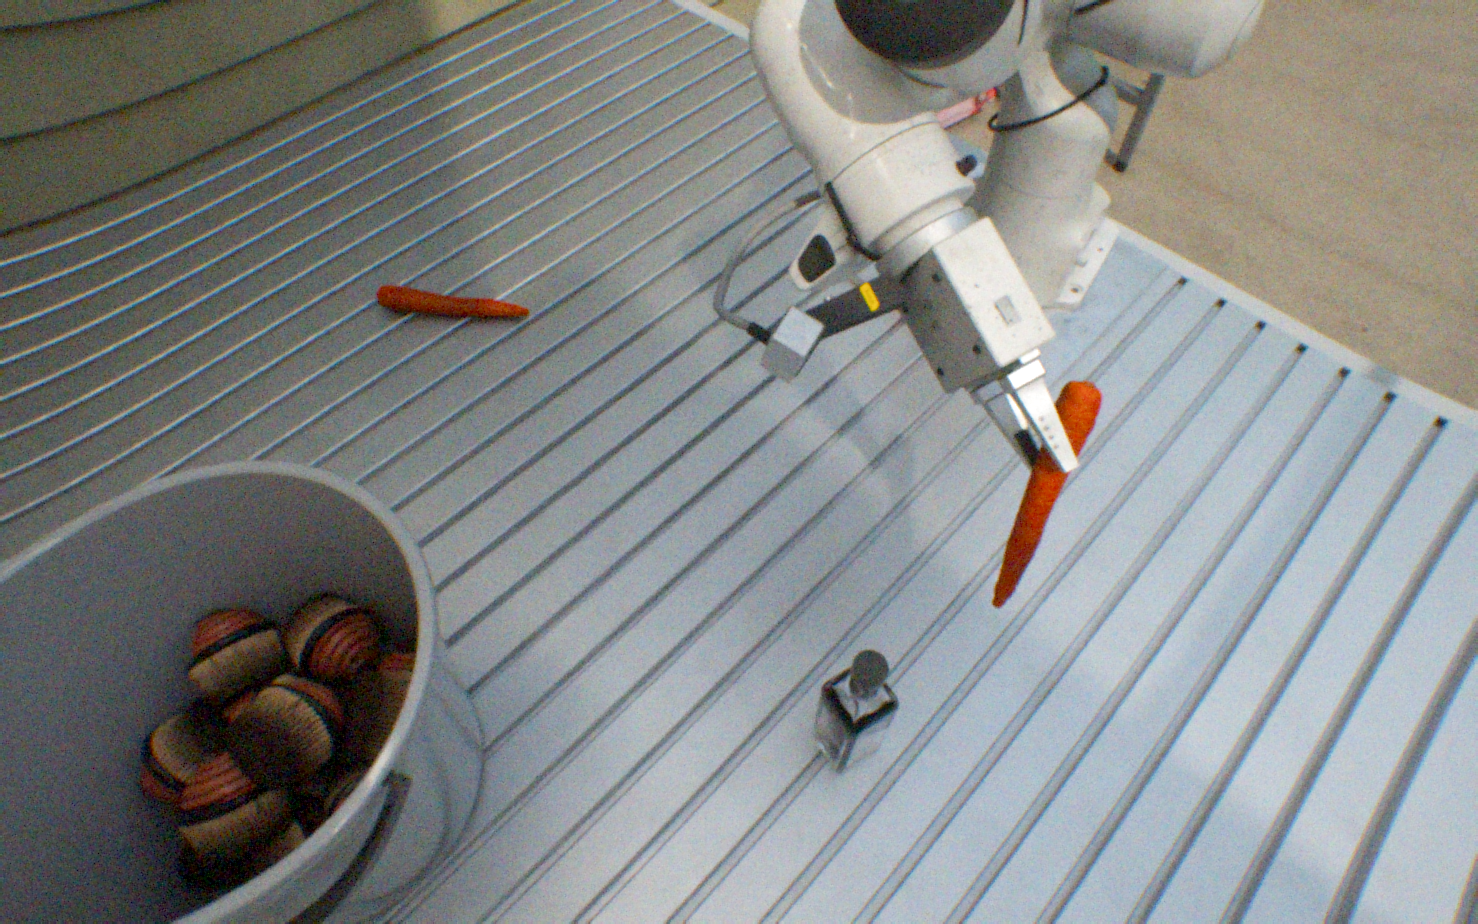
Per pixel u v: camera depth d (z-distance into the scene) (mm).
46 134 1257
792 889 647
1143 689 726
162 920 544
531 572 786
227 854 534
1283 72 2719
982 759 693
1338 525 819
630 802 670
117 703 587
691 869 643
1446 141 2503
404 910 634
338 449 861
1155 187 2379
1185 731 705
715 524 812
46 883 514
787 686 724
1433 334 2076
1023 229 887
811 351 514
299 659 612
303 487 558
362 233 1035
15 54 1200
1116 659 741
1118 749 697
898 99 533
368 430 877
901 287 550
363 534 579
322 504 569
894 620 759
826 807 669
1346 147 2498
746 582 786
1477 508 832
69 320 949
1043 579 783
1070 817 666
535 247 1024
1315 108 2609
